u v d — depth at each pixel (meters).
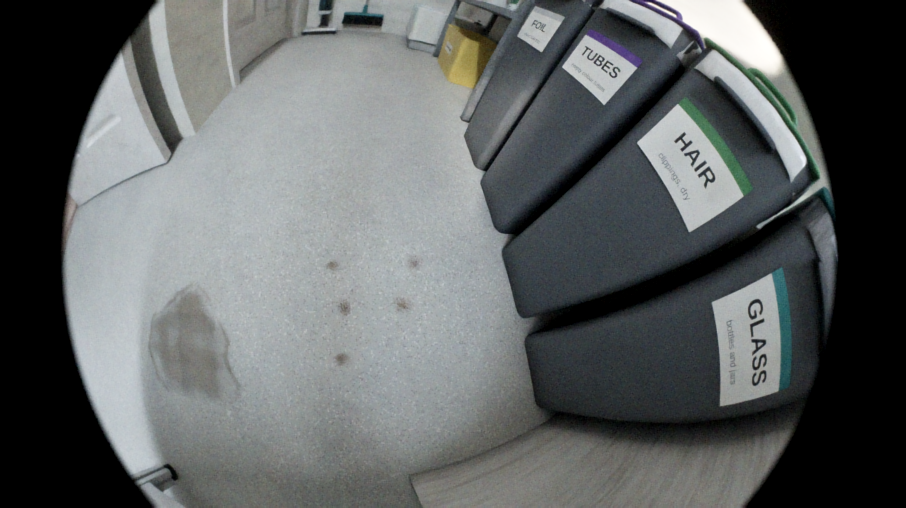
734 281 0.089
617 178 0.229
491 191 0.533
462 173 0.578
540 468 0.211
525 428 0.354
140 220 0.161
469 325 0.412
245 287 0.282
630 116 0.200
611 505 0.081
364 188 0.452
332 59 0.668
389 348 0.344
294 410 0.240
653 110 0.153
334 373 0.294
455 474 0.245
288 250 0.341
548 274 0.371
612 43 0.159
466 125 0.700
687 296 0.147
